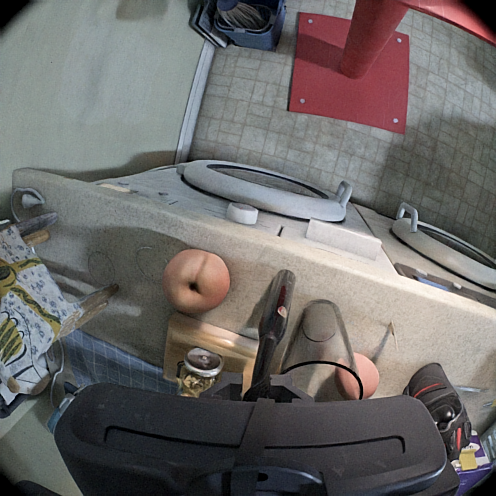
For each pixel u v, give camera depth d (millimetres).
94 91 592
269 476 89
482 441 380
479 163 1002
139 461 88
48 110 475
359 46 668
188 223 390
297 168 1217
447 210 1112
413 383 374
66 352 547
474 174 1025
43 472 440
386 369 394
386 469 92
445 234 899
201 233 390
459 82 907
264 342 245
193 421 132
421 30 868
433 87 957
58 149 557
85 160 670
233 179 642
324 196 843
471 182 1041
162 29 721
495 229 1064
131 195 433
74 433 97
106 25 501
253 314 410
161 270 420
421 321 360
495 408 372
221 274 346
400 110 1026
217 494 92
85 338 508
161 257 414
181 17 776
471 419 391
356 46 683
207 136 1252
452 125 989
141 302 447
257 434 113
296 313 396
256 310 407
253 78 1131
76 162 638
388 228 866
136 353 487
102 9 453
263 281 392
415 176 1108
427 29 856
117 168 829
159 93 888
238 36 916
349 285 368
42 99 443
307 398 167
